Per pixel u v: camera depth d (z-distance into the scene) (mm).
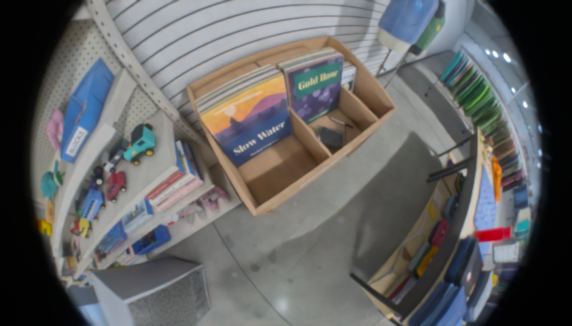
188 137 725
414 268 679
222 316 762
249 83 441
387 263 793
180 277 623
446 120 1644
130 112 367
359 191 1213
